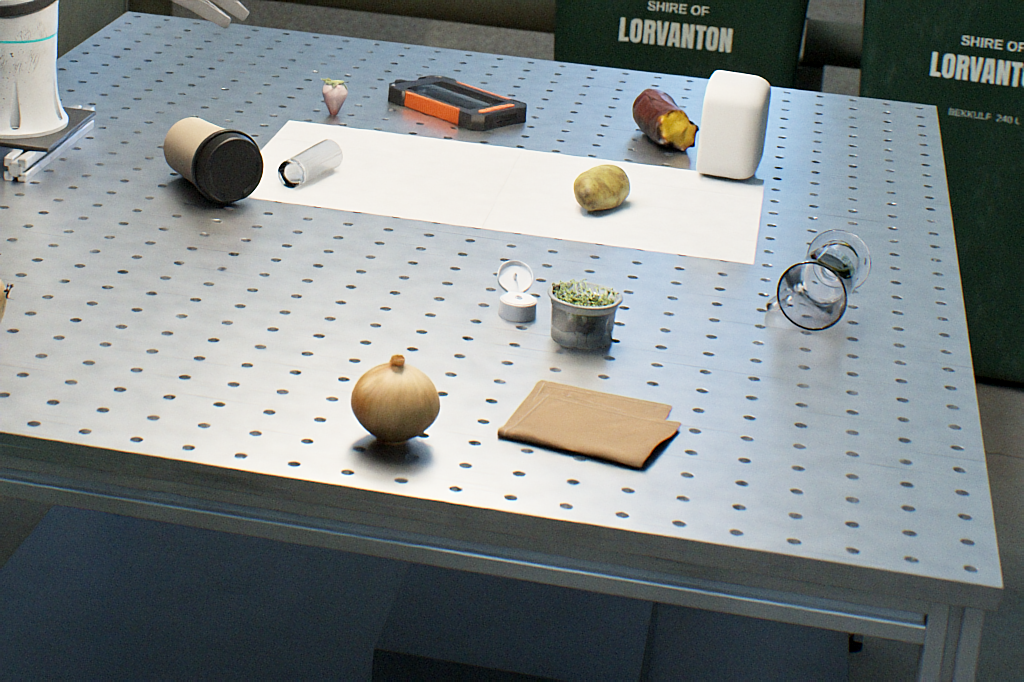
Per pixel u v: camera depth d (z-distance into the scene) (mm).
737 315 2458
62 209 2655
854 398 2249
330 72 3351
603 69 3478
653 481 2027
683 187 2904
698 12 4538
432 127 3100
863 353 2371
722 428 2154
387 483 1986
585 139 3092
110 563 3184
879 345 2397
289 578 3176
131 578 3145
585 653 2796
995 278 4580
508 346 2324
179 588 3127
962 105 4493
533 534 1950
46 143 2785
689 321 2430
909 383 2298
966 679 1904
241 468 1996
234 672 2917
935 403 2250
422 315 2394
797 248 2695
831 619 1919
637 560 1945
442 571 2982
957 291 2583
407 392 2036
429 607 2884
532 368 2270
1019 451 4367
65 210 2652
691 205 2832
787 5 4518
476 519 1958
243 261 2521
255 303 2396
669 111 3057
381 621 3074
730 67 4580
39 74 2815
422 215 2722
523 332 2365
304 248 2578
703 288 2535
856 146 3151
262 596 3120
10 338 2255
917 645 3587
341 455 2037
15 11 2773
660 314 2445
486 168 2928
